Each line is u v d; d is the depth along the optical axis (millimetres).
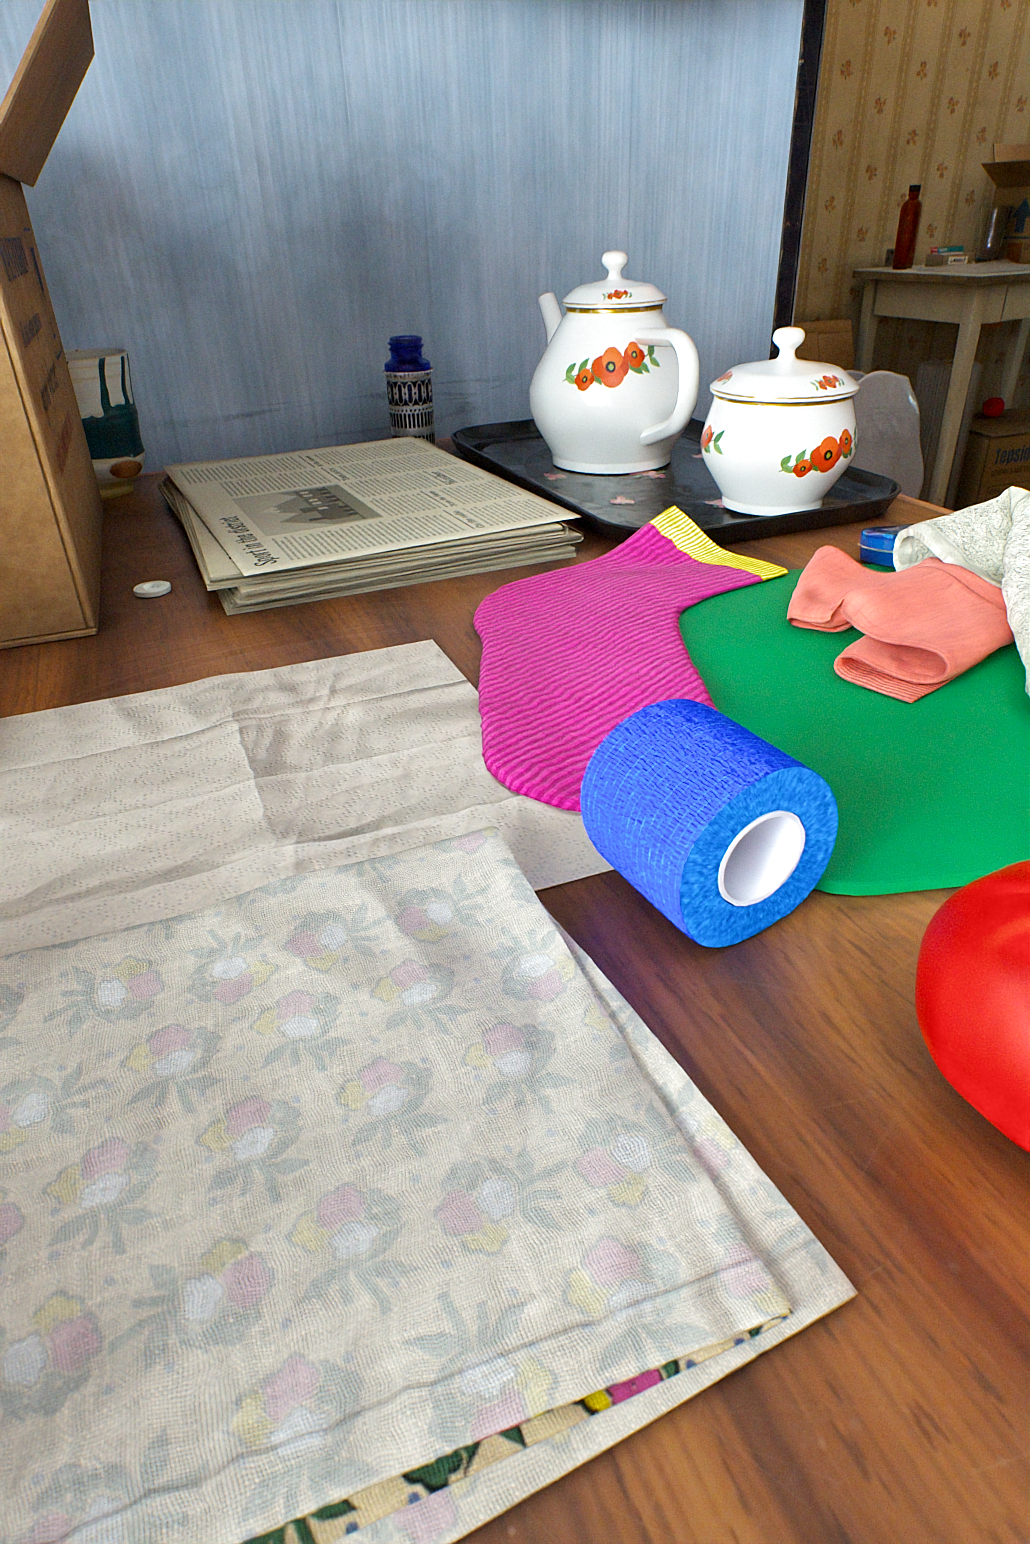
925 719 361
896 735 351
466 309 858
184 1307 174
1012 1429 157
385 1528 146
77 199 714
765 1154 203
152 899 286
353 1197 193
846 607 420
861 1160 201
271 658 444
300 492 630
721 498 648
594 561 537
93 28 673
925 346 3107
